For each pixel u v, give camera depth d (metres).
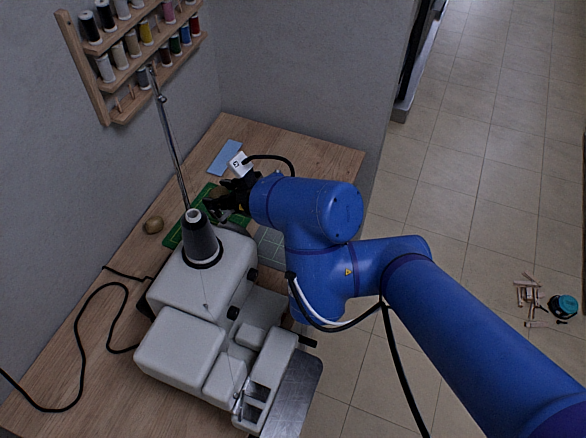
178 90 1.229
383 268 0.722
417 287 0.613
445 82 2.827
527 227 2.150
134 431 0.899
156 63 1.097
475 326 0.489
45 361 0.983
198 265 0.836
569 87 2.808
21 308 0.919
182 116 1.293
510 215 2.193
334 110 1.345
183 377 0.721
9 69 0.727
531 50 3.050
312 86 1.309
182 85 1.241
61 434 0.895
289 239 0.744
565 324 1.852
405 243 0.767
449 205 2.228
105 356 0.991
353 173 1.327
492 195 2.269
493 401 0.407
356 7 1.080
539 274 1.994
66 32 0.796
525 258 2.044
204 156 1.364
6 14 0.693
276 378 0.829
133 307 1.063
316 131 1.438
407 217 2.181
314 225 0.694
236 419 0.786
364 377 1.716
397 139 2.510
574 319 1.865
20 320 0.927
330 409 1.645
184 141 1.349
